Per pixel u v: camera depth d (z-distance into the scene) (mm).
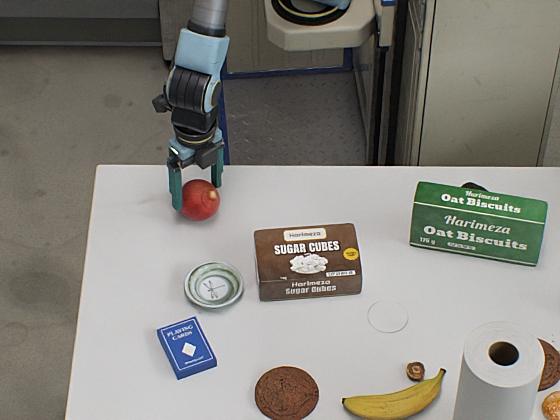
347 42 2651
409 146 2702
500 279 2404
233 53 3473
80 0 3649
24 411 3111
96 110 3693
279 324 2343
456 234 2398
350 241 2387
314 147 3388
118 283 2397
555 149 3607
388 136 2851
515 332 2050
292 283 2341
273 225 2478
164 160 3582
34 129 3650
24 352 3210
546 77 2576
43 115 3681
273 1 2669
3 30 3815
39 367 3184
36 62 3806
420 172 2558
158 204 2509
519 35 2493
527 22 2472
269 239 2389
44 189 3520
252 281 2400
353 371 2285
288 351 2309
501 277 2406
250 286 2393
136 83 3757
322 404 2245
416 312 2359
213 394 2257
